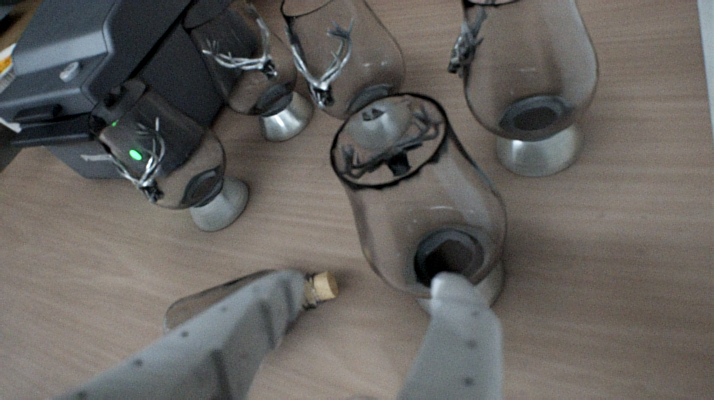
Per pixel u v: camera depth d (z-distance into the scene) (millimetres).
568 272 229
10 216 513
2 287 433
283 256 312
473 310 89
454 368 72
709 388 179
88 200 461
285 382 256
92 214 443
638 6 314
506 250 249
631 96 274
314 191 336
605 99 280
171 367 76
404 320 249
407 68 377
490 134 301
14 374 353
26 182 548
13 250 465
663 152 245
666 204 228
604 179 250
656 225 224
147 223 397
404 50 393
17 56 412
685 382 184
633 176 244
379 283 269
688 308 198
